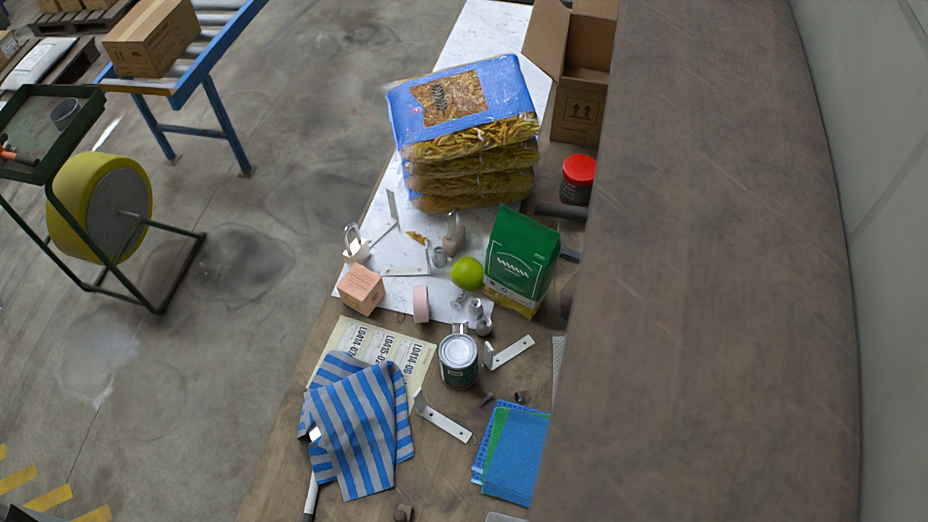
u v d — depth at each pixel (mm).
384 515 892
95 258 1744
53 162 1347
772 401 367
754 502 330
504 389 1004
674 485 341
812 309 403
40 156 1391
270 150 2465
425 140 993
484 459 929
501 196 1183
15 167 1377
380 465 926
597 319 406
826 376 373
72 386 1879
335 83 2692
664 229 447
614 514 334
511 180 1105
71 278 1947
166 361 1933
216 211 2291
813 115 521
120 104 2726
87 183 1634
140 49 1720
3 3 3751
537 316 1059
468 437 954
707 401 370
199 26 1958
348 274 1061
